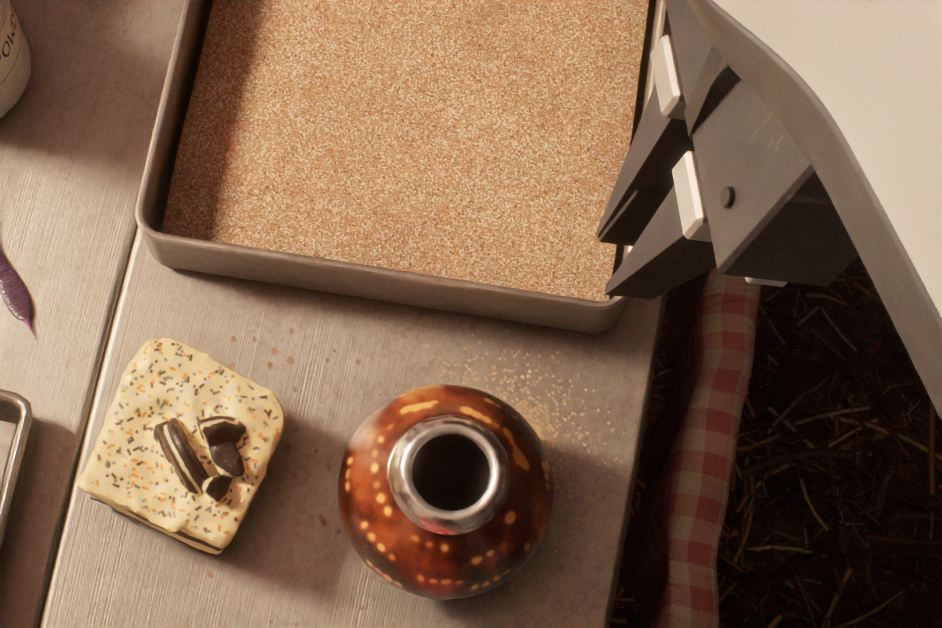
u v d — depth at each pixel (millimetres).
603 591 819
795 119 297
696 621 854
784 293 1834
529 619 815
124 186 871
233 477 787
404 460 741
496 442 748
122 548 819
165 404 798
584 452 838
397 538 753
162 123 833
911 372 1813
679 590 860
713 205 520
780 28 292
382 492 751
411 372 847
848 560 1754
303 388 844
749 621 1734
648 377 850
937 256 261
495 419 766
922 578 1750
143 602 812
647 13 900
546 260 849
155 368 801
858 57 274
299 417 840
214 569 817
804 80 290
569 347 853
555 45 883
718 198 517
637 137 591
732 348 895
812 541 1759
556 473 835
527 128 868
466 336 853
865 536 1761
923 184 262
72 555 817
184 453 777
